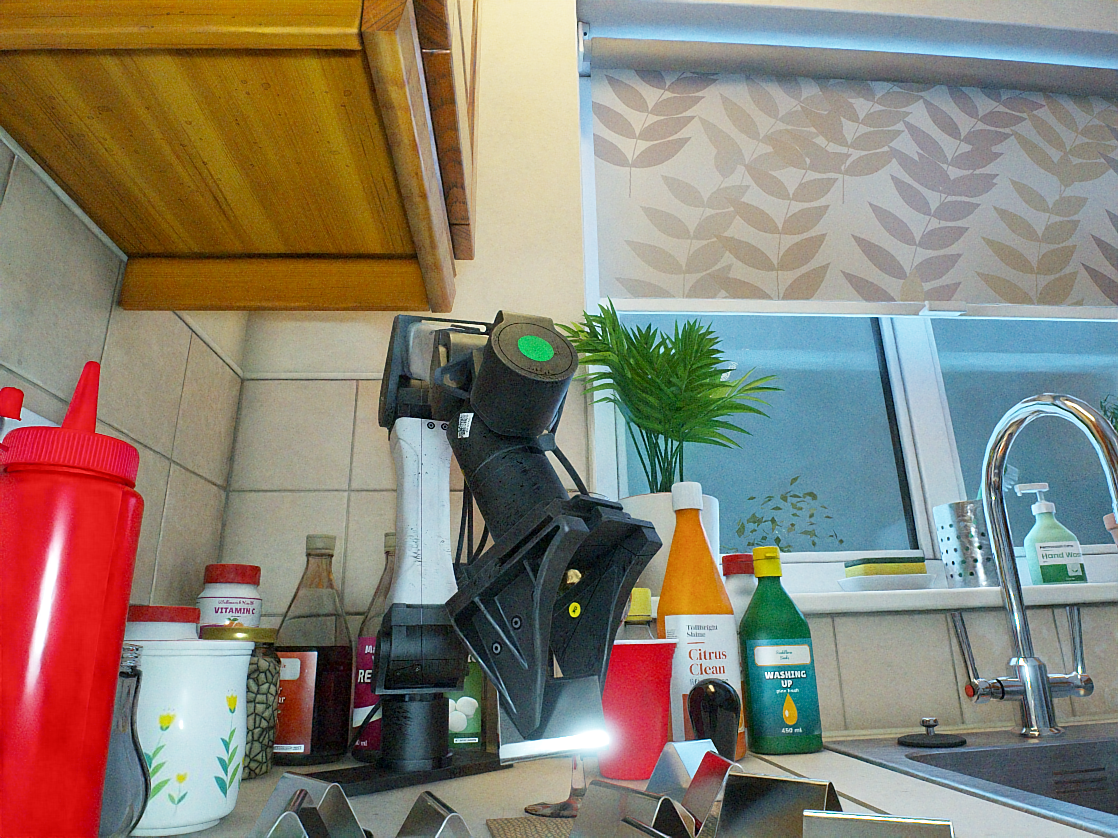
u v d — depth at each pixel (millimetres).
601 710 395
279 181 543
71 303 559
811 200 1205
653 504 928
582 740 379
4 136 476
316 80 446
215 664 463
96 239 592
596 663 436
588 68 1348
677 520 766
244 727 480
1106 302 1182
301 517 871
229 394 881
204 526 808
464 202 580
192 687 451
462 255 659
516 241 1026
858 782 557
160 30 344
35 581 282
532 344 432
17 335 495
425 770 606
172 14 346
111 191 547
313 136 496
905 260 1180
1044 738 713
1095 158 1281
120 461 324
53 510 292
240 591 748
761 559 784
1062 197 1246
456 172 542
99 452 315
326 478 888
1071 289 1185
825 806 365
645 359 988
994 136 1280
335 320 968
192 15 347
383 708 636
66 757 275
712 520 946
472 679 754
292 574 848
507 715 397
